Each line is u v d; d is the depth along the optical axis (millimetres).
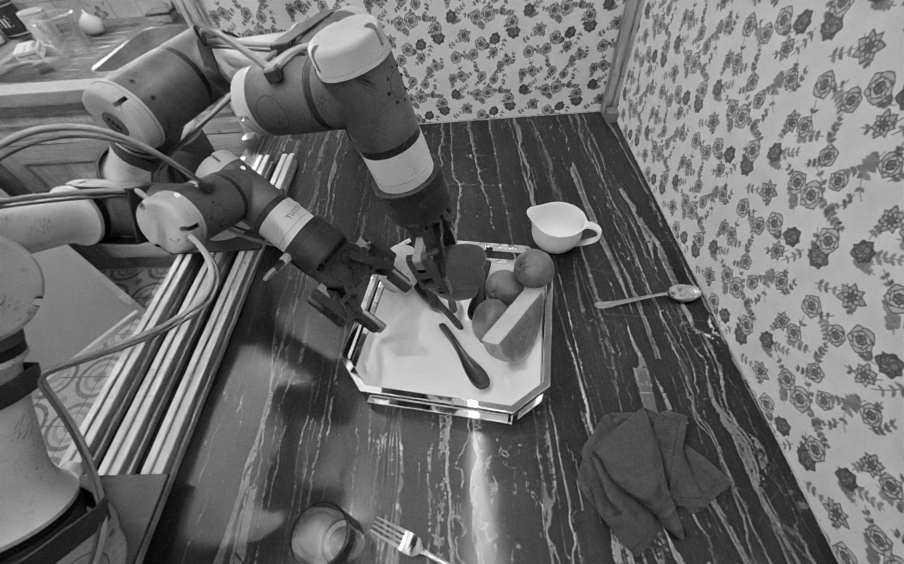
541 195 841
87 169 1423
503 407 511
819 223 433
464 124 1038
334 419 571
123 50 1353
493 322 577
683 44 679
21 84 1207
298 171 961
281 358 640
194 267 767
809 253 447
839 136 405
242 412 588
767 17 492
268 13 851
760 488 479
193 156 661
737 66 549
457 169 919
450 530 476
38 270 271
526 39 894
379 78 310
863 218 384
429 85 974
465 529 475
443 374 591
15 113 1254
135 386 621
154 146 443
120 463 524
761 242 520
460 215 821
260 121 364
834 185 413
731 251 581
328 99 324
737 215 564
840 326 414
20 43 1432
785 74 468
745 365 563
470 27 874
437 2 837
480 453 528
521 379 577
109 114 413
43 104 1189
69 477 324
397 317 661
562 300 670
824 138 422
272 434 564
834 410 426
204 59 460
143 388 591
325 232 510
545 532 467
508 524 475
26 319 266
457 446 535
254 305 713
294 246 498
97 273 1569
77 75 1212
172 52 450
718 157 600
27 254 264
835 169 411
